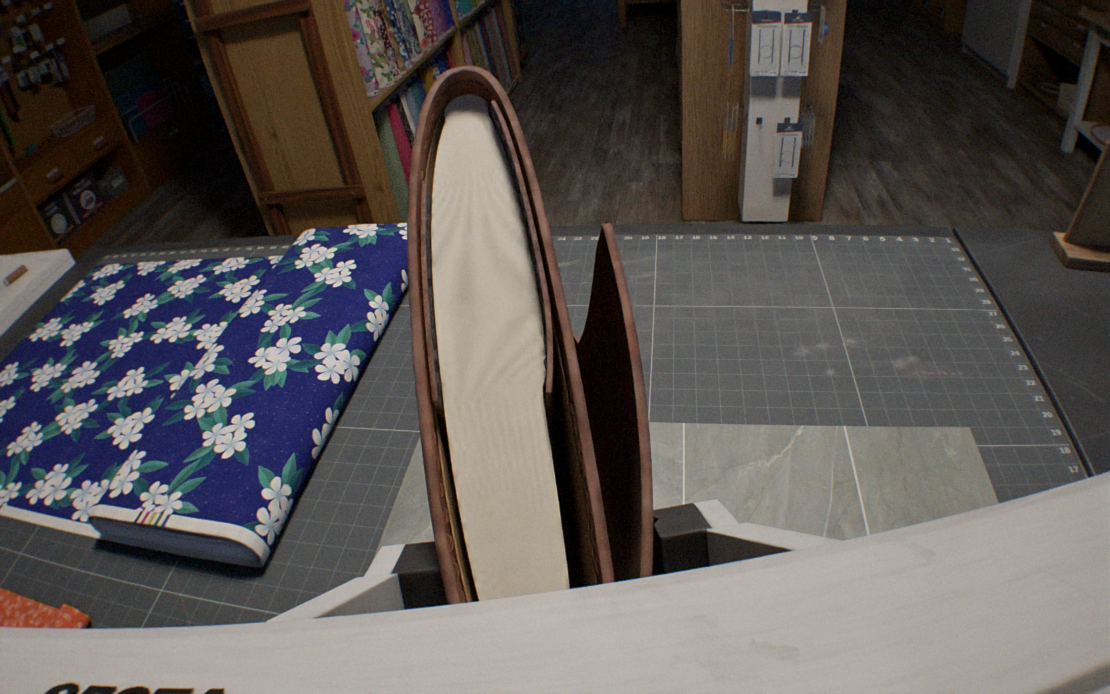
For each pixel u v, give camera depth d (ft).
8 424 2.547
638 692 0.175
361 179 7.836
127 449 2.352
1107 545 0.195
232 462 2.019
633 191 9.946
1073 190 8.931
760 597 0.217
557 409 0.527
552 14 20.596
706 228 3.155
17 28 9.248
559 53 16.592
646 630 0.208
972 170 9.619
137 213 11.849
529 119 12.871
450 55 10.523
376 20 7.655
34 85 10.278
